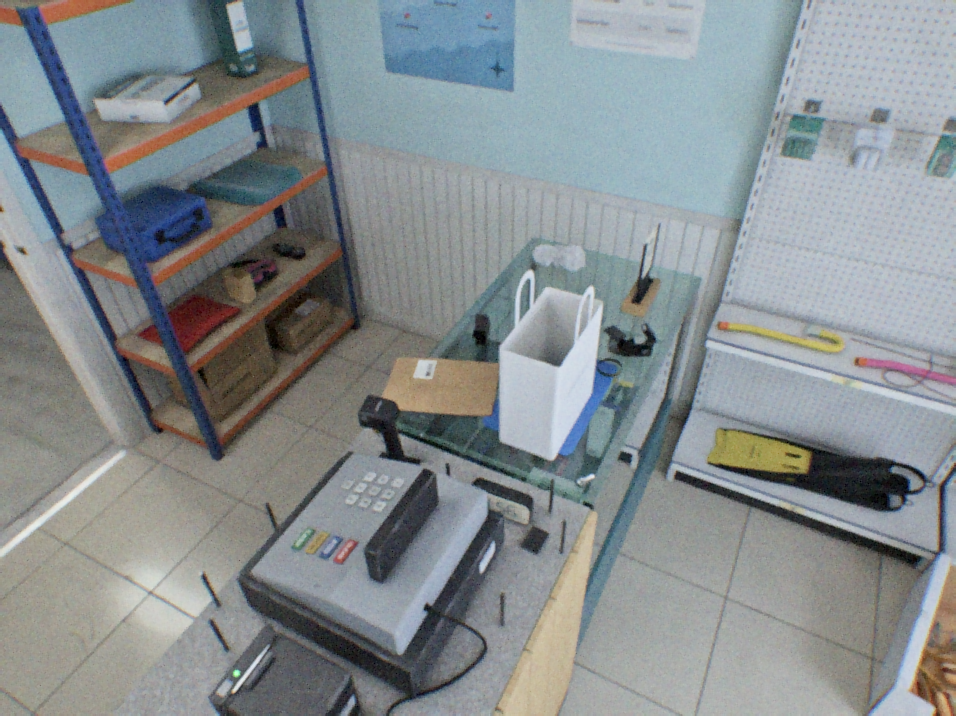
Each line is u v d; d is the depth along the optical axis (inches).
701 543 98.57
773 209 86.53
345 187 122.85
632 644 87.41
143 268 88.29
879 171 78.27
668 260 100.39
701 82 83.47
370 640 45.55
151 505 106.39
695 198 92.69
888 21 69.72
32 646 89.47
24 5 69.08
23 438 118.19
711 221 93.30
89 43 89.36
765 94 80.92
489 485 57.16
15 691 85.12
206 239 96.93
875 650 86.19
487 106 99.33
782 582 93.58
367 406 57.75
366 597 44.71
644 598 92.23
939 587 81.89
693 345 107.44
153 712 46.44
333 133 116.50
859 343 89.72
